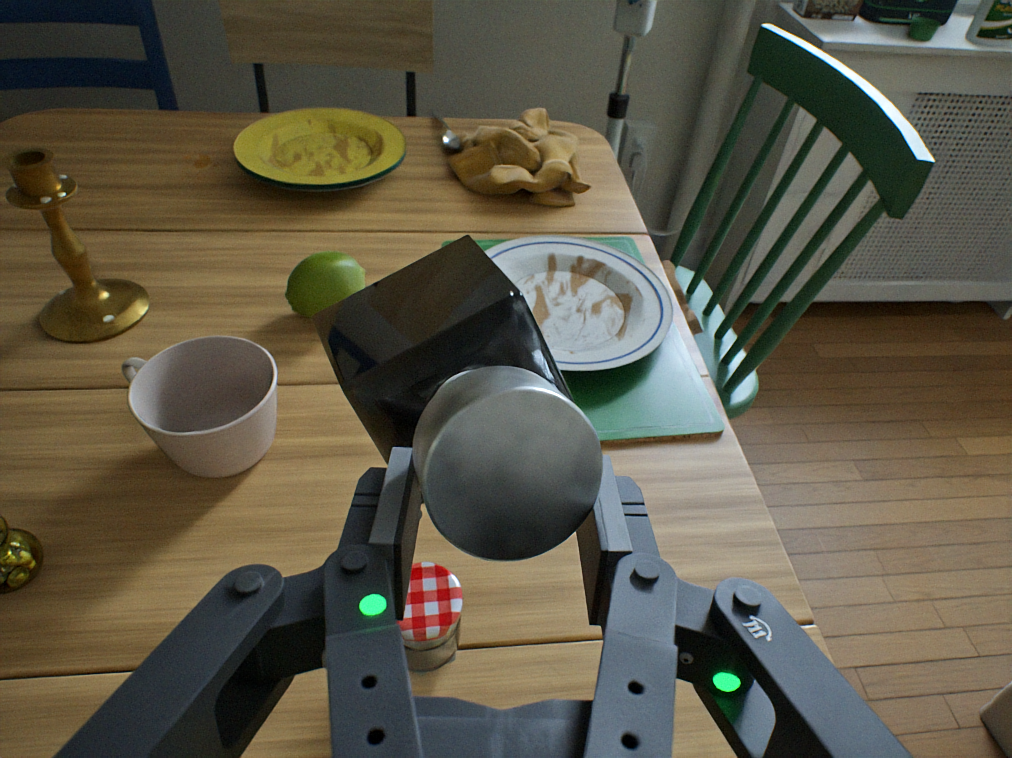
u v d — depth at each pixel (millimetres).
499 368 156
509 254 684
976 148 1588
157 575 437
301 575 133
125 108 1553
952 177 1638
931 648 1234
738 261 1082
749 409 1642
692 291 1192
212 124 895
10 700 377
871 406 1682
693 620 129
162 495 480
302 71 1537
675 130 1732
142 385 469
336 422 541
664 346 628
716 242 1130
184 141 855
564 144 840
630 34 1241
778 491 1468
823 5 1433
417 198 797
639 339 604
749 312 1921
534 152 807
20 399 533
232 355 506
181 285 649
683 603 132
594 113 1679
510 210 793
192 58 1493
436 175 840
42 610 415
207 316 620
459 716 105
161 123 886
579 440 146
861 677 1185
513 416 140
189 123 892
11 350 570
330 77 1553
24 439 506
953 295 1902
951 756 1101
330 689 100
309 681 397
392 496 150
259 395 519
